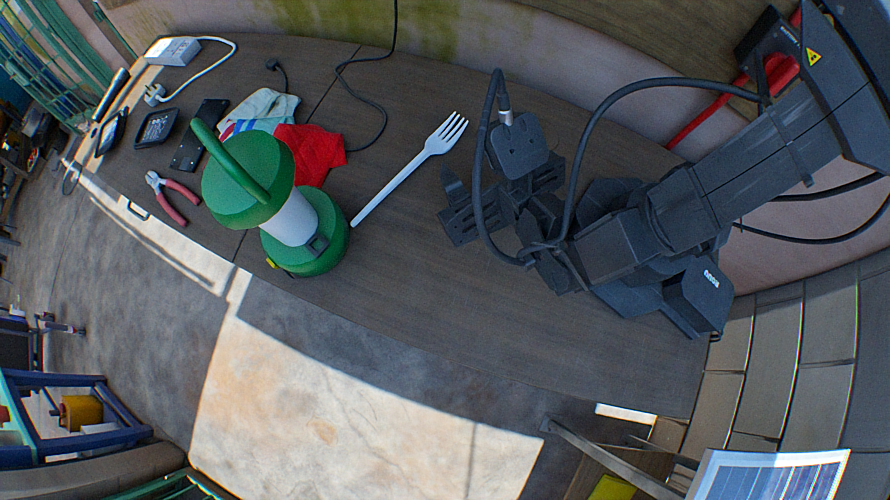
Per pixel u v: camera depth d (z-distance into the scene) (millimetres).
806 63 61
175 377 1092
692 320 366
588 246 202
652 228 175
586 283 232
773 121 94
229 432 1041
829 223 350
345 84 491
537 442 1073
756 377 635
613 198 434
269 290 1232
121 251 1257
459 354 380
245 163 226
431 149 446
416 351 1180
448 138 459
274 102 467
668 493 380
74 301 1145
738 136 116
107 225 1300
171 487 846
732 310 883
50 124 1211
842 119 52
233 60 528
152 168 453
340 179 444
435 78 502
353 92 487
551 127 477
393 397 1126
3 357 432
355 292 399
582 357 378
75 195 1362
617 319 392
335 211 370
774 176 101
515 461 1050
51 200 1353
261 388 1112
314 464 1028
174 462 889
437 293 401
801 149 82
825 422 275
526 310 396
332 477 1015
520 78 522
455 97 490
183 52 504
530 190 283
